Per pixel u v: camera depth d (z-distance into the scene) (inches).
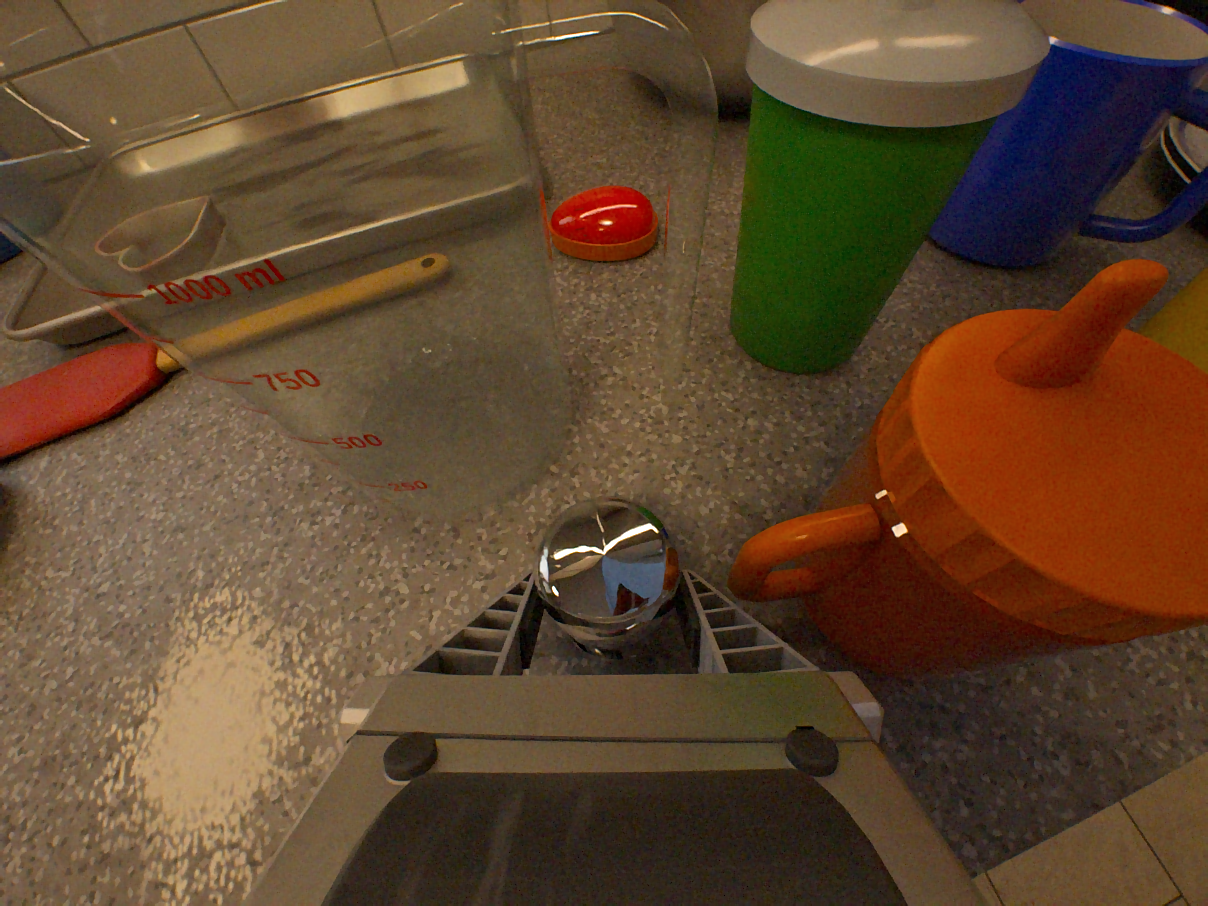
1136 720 5.27
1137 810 31.18
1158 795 31.48
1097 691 5.47
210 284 2.99
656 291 9.65
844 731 2.32
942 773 5.20
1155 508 2.93
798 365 8.00
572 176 12.21
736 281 7.84
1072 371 3.35
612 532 4.96
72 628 6.82
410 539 7.20
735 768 2.12
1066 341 3.17
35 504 8.10
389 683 2.70
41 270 10.66
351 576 6.96
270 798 5.53
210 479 8.07
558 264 10.35
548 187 12.02
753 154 5.94
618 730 2.35
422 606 6.65
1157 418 3.27
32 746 5.97
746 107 13.08
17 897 5.08
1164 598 2.65
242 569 7.14
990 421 3.36
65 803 5.60
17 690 6.38
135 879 5.15
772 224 6.19
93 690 6.32
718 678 2.73
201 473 8.16
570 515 5.16
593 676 2.76
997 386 3.51
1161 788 31.66
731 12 9.89
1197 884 28.73
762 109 5.39
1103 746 5.18
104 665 6.50
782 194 5.76
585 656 6.16
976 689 5.60
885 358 8.33
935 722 5.46
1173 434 3.19
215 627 6.69
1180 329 5.85
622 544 4.87
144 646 6.61
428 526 7.29
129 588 7.11
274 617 6.71
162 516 7.75
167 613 6.85
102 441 8.75
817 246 5.99
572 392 8.45
